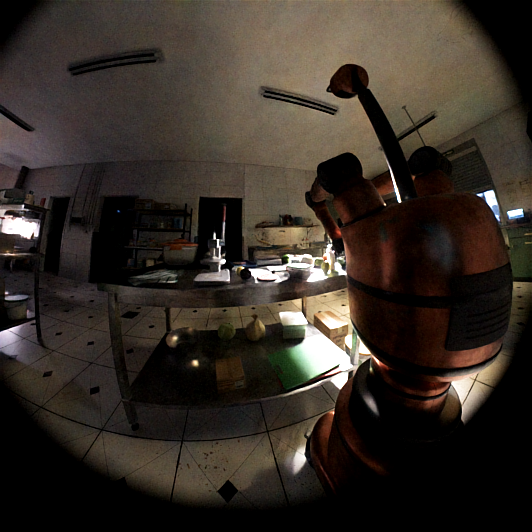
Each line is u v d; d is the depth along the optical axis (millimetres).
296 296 603
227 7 670
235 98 1640
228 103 1714
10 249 445
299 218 3022
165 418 377
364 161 3022
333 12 635
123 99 1377
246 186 3231
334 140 2406
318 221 3370
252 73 1307
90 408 275
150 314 1503
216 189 3085
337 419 197
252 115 1937
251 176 3315
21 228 1806
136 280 524
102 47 723
